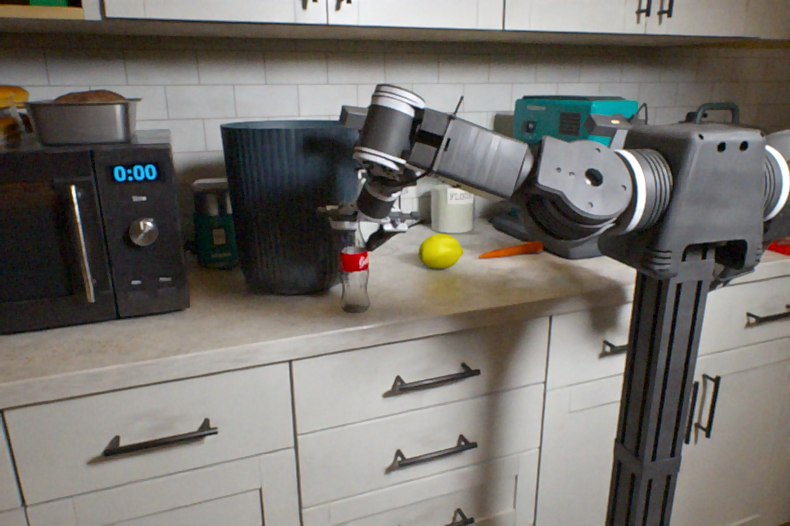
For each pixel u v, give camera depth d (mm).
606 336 1157
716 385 1265
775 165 665
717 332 1277
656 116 1818
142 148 882
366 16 1096
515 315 1038
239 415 915
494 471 1149
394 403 1016
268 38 1345
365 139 600
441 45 1500
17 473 835
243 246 1042
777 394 1436
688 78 1822
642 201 617
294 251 1007
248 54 1339
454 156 591
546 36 1352
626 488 800
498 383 1089
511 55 1580
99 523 880
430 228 1568
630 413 777
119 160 875
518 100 1462
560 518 1271
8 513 827
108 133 911
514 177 605
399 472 1063
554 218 618
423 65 1498
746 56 1883
